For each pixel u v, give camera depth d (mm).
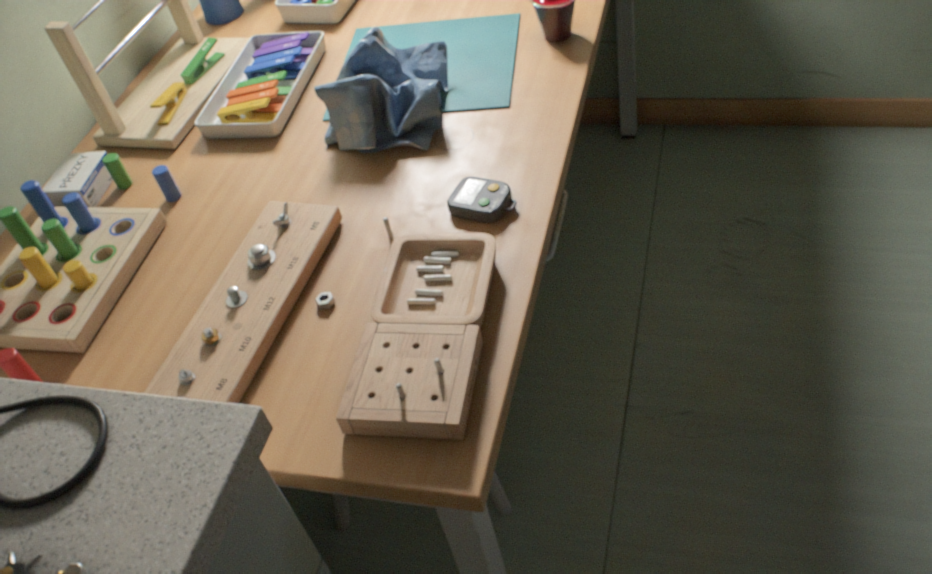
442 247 996
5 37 1179
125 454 679
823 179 2075
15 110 1203
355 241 1058
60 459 685
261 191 1159
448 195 1092
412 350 880
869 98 2133
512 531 1559
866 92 2124
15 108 1203
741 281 1890
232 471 654
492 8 1409
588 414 1709
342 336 950
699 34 2113
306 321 975
